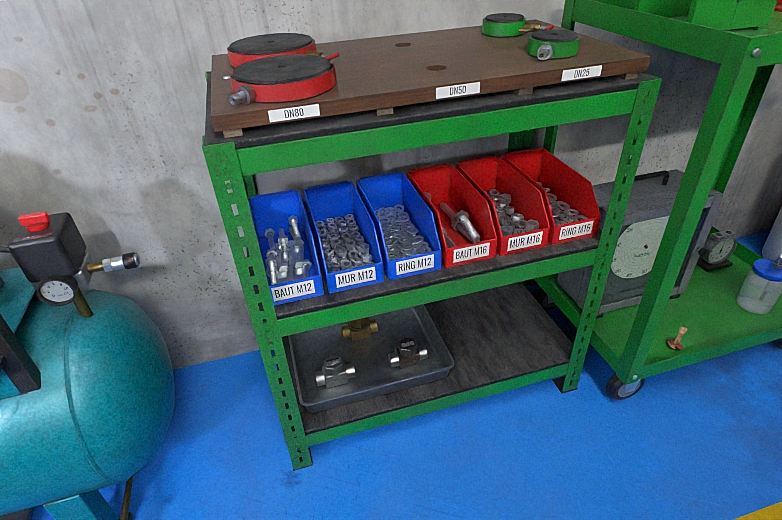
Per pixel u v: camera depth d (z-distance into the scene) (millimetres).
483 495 1047
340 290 899
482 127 762
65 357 790
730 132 766
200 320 1309
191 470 1124
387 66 814
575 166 1379
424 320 1283
